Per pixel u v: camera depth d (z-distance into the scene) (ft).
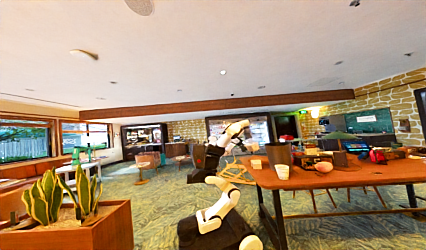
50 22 3.111
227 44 4.375
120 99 9.622
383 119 9.558
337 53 5.460
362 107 10.845
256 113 15.126
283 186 2.325
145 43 4.044
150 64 5.244
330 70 7.167
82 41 3.775
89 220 2.415
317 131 16.119
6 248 2.214
